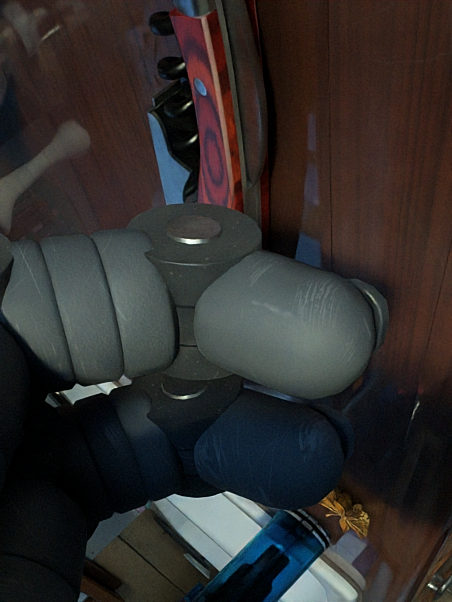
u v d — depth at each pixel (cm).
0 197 32.0
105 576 146.8
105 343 8.6
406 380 16.5
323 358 8.5
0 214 34.8
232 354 9.0
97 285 8.3
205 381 10.5
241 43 10.4
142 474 10.3
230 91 11.2
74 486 9.9
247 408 10.2
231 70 10.9
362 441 22.0
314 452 9.9
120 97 16.0
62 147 21.2
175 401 10.3
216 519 83.6
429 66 9.1
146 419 10.1
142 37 13.5
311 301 8.3
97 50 15.1
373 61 9.7
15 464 9.4
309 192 13.4
